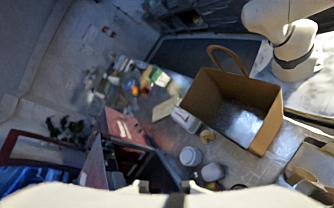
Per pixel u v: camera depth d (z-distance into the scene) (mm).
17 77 2316
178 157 645
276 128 347
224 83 452
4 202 56
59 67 2842
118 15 3016
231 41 1792
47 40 2425
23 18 1738
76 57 2961
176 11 2065
